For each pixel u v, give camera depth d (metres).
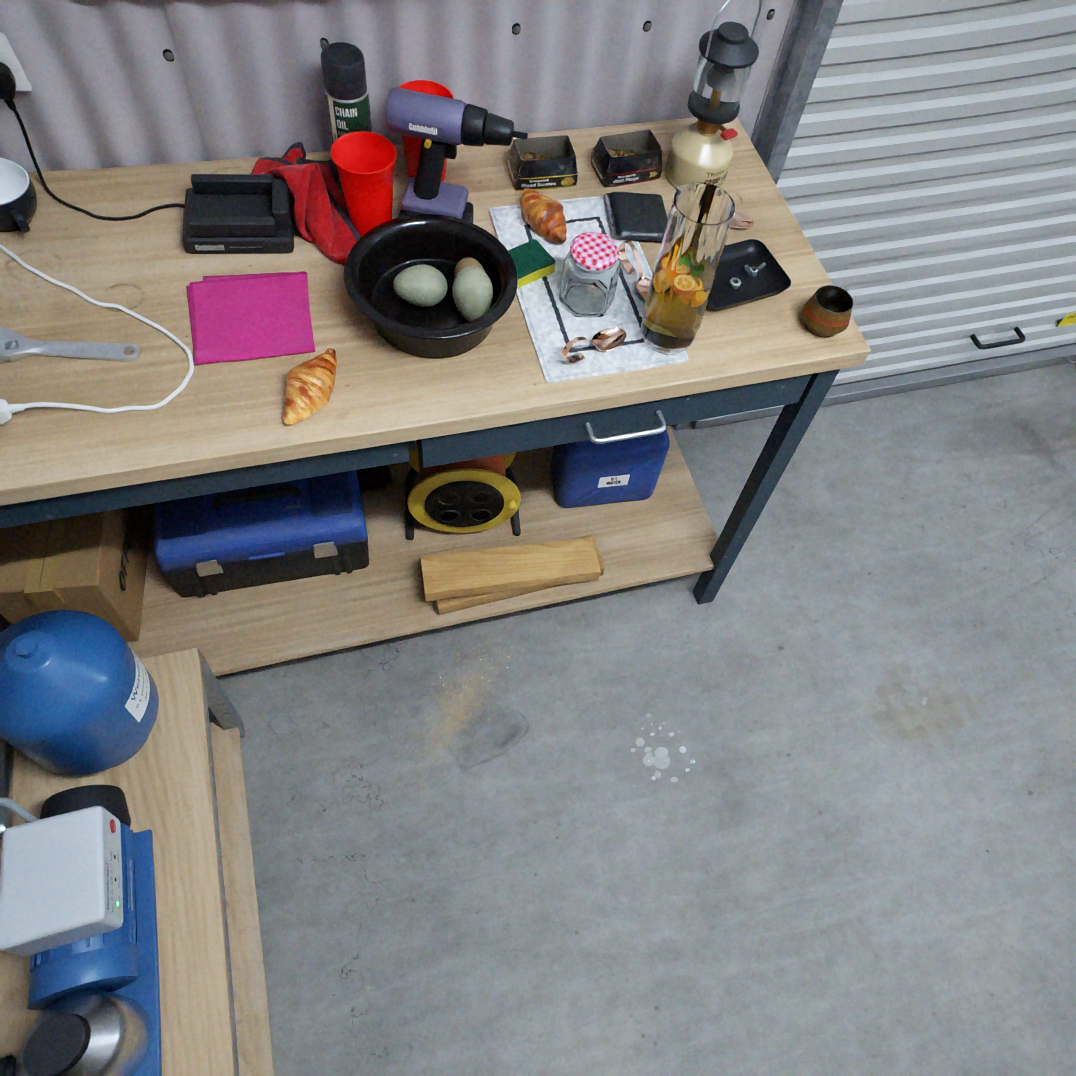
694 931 1.811
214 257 1.379
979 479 2.471
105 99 1.376
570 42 1.504
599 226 1.496
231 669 1.806
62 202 1.397
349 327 1.336
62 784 1.452
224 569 1.805
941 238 2.123
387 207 1.387
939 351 2.530
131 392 1.237
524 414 1.305
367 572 1.943
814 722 2.063
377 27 1.403
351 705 1.975
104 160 1.463
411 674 2.024
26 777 1.453
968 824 1.979
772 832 1.926
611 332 1.372
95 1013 1.180
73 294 1.314
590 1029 1.707
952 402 2.605
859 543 2.326
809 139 1.767
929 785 2.015
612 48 1.533
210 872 1.407
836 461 2.455
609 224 1.501
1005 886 1.921
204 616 1.856
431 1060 1.657
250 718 1.939
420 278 1.294
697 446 2.436
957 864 1.933
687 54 1.588
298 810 1.853
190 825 1.439
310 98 1.452
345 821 1.851
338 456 1.302
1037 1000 1.817
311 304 1.351
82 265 1.343
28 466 1.163
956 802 2.002
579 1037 1.698
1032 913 1.899
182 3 1.293
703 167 1.515
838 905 1.865
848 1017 1.763
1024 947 1.863
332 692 1.985
